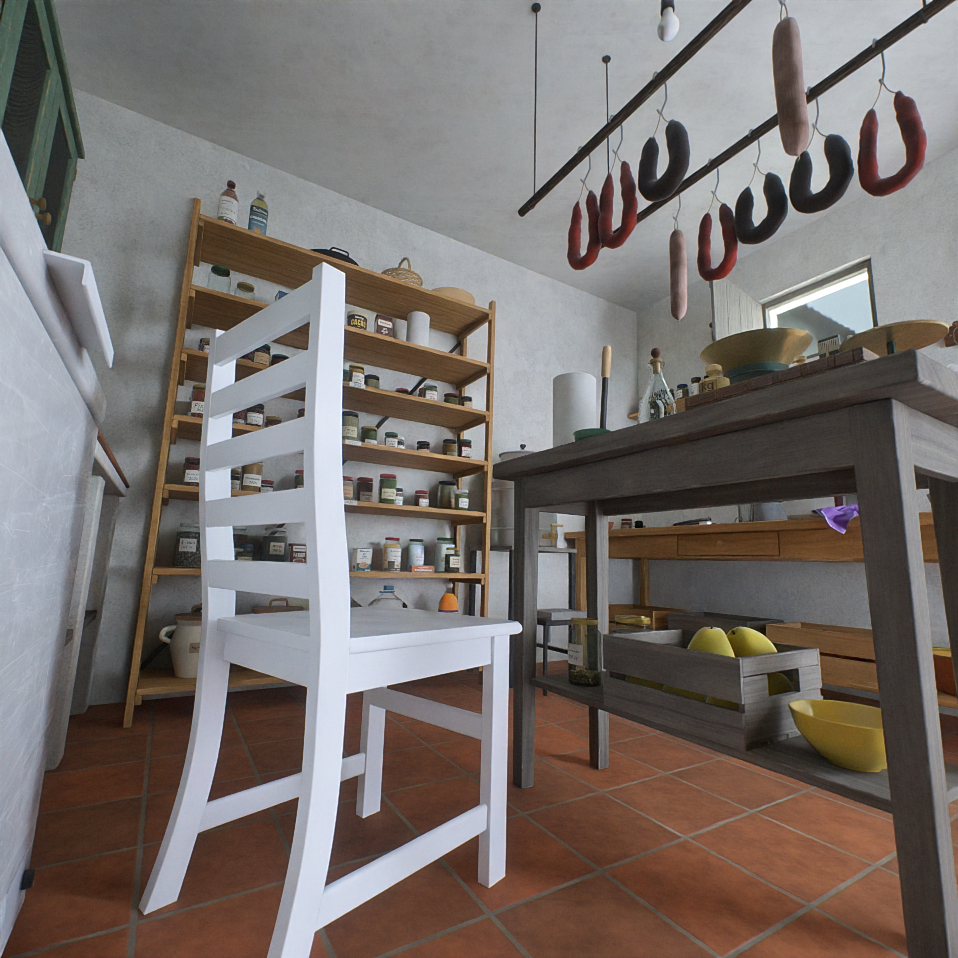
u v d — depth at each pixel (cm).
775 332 103.8
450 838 84.9
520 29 185.2
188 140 234.7
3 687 51.4
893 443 69.7
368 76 204.9
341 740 69.9
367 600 251.1
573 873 95.1
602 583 152.7
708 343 330.7
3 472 43.1
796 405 76.8
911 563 67.2
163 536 209.9
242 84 210.0
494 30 185.8
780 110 91.8
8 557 47.5
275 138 236.5
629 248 310.5
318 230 262.3
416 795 125.0
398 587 260.4
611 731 177.9
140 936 76.3
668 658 99.0
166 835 85.6
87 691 182.0
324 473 71.5
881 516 70.0
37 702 68.2
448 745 159.7
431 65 199.6
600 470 117.6
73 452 70.6
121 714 181.1
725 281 278.7
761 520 235.1
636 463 108.6
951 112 213.4
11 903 67.1
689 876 95.2
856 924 83.4
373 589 253.4
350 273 234.7
